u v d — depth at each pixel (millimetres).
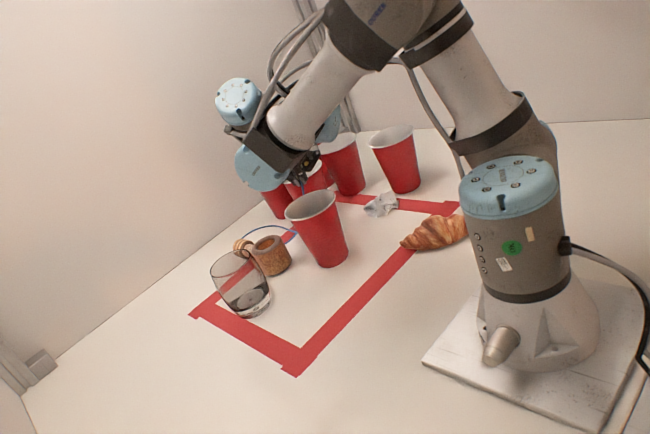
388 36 418
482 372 534
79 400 811
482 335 549
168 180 1072
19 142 879
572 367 496
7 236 885
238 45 1144
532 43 915
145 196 1043
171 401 715
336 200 1070
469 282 678
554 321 485
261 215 1164
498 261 470
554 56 901
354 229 931
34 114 889
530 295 478
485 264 488
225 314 856
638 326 506
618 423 442
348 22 423
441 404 531
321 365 655
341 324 710
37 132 896
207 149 1125
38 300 932
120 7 963
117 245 1017
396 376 589
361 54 433
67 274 960
